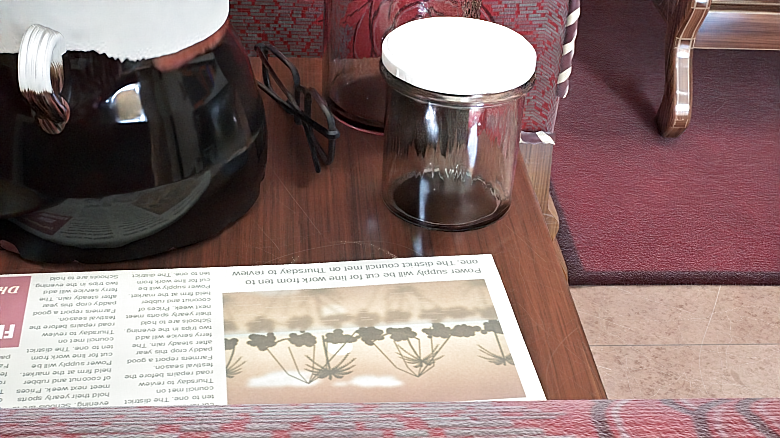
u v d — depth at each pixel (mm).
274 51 772
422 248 648
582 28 1965
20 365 538
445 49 638
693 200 1503
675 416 201
